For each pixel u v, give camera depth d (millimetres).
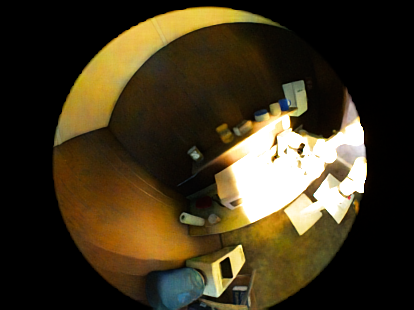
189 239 570
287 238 399
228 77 316
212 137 584
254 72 269
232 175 608
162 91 325
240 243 762
